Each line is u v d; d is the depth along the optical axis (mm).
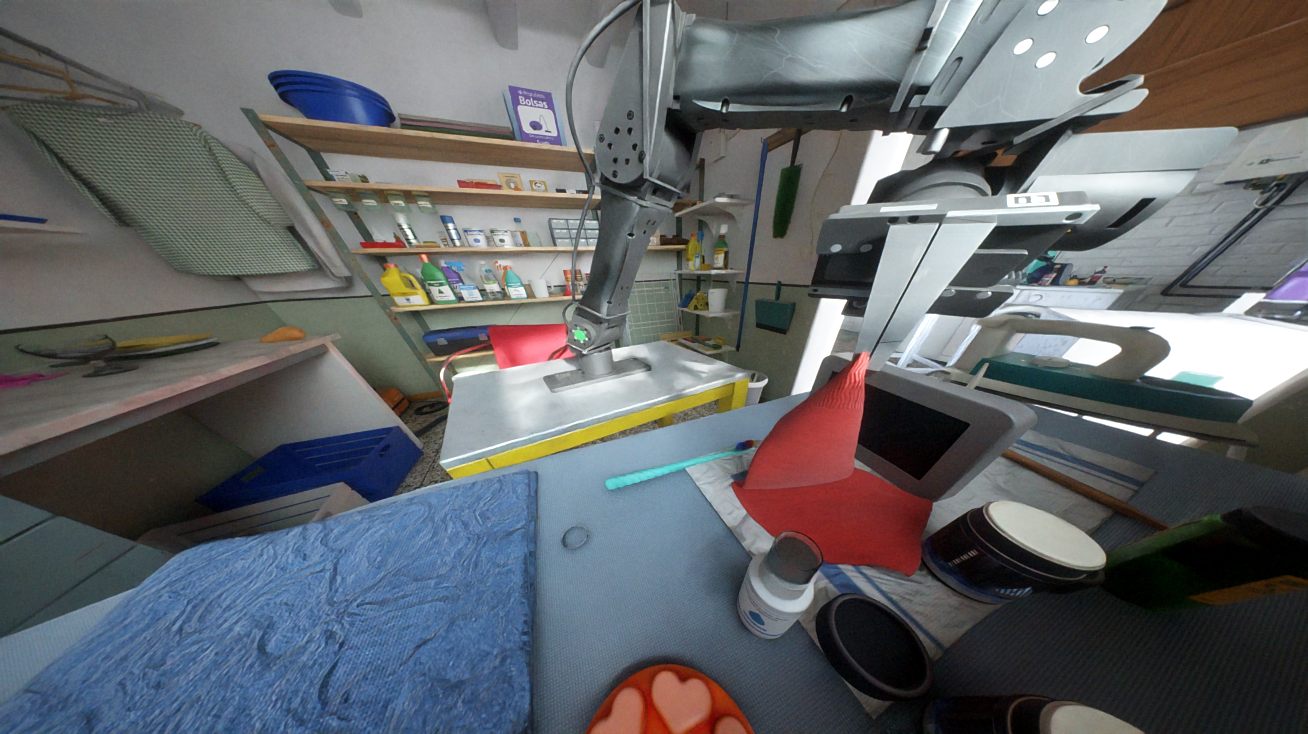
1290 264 1459
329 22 1147
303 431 1265
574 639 156
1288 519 124
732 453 295
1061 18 122
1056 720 83
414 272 1695
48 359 769
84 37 993
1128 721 122
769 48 173
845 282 190
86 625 172
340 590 178
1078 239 163
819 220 1149
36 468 760
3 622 394
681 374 486
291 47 1147
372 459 1161
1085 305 1735
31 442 445
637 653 149
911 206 136
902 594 170
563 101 1524
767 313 1522
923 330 1898
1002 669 139
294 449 1270
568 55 1439
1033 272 1996
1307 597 162
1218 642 145
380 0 1161
